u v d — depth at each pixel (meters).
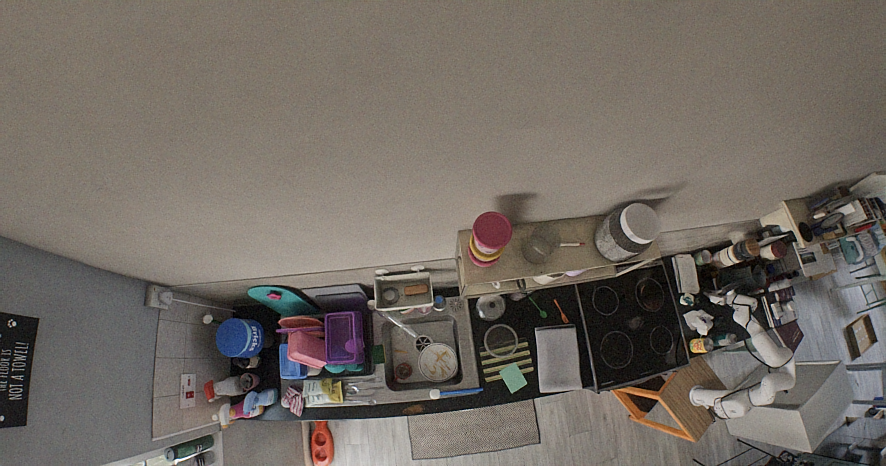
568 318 1.397
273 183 0.462
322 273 0.991
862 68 0.259
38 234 0.442
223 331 1.081
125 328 0.765
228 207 0.508
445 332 1.534
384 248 0.839
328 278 1.060
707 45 0.271
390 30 0.251
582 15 0.247
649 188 0.652
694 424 1.319
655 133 0.443
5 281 0.404
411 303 1.133
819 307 2.222
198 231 0.579
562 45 0.282
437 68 0.301
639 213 0.636
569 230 0.772
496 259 0.691
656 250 0.751
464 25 0.254
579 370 1.285
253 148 0.373
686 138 0.460
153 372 0.844
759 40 0.253
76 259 0.608
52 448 0.424
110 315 0.715
